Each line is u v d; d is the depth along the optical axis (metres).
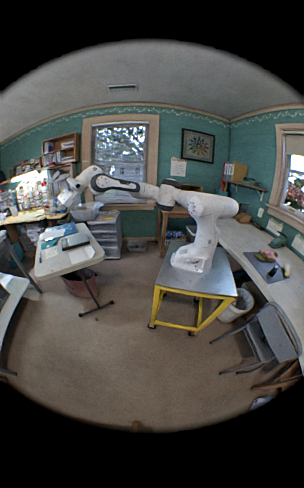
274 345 0.217
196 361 0.589
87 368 0.485
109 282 1.374
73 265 0.630
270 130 0.612
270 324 0.309
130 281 1.411
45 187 1.427
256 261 0.649
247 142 1.051
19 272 1.252
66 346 0.621
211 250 0.558
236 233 1.016
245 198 1.393
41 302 0.958
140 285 1.364
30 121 0.719
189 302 1.156
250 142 1.002
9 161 1.087
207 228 0.497
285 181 0.769
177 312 1.056
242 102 0.548
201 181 1.749
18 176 1.133
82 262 0.660
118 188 0.586
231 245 0.831
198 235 0.559
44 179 1.375
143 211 1.946
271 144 0.712
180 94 0.746
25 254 1.639
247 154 1.142
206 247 0.550
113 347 0.712
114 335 0.818
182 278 0.563
